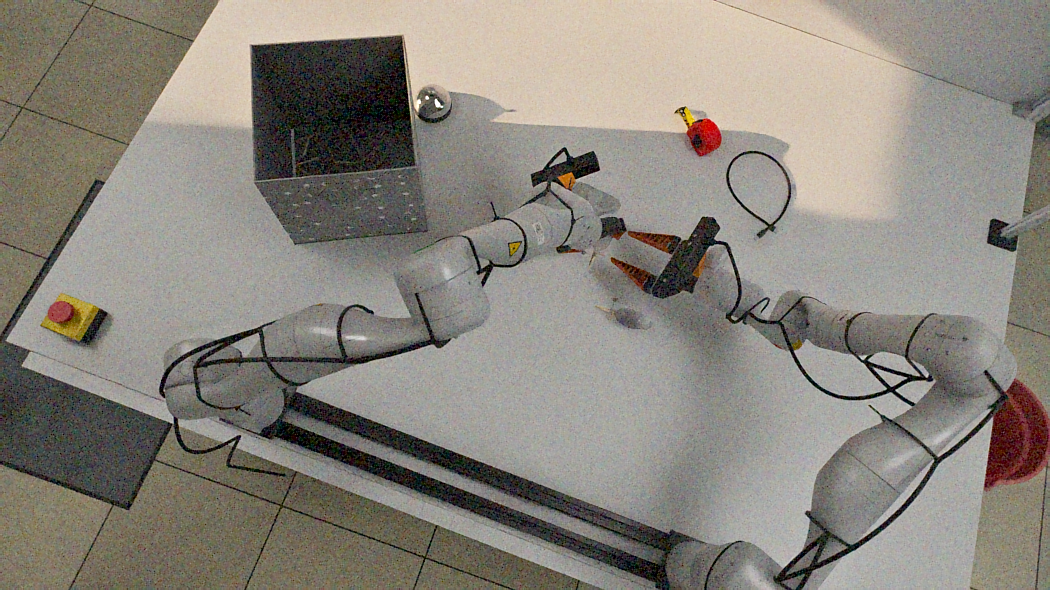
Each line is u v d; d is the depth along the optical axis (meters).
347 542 2.024
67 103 2.369
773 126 1.568
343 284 1.379
